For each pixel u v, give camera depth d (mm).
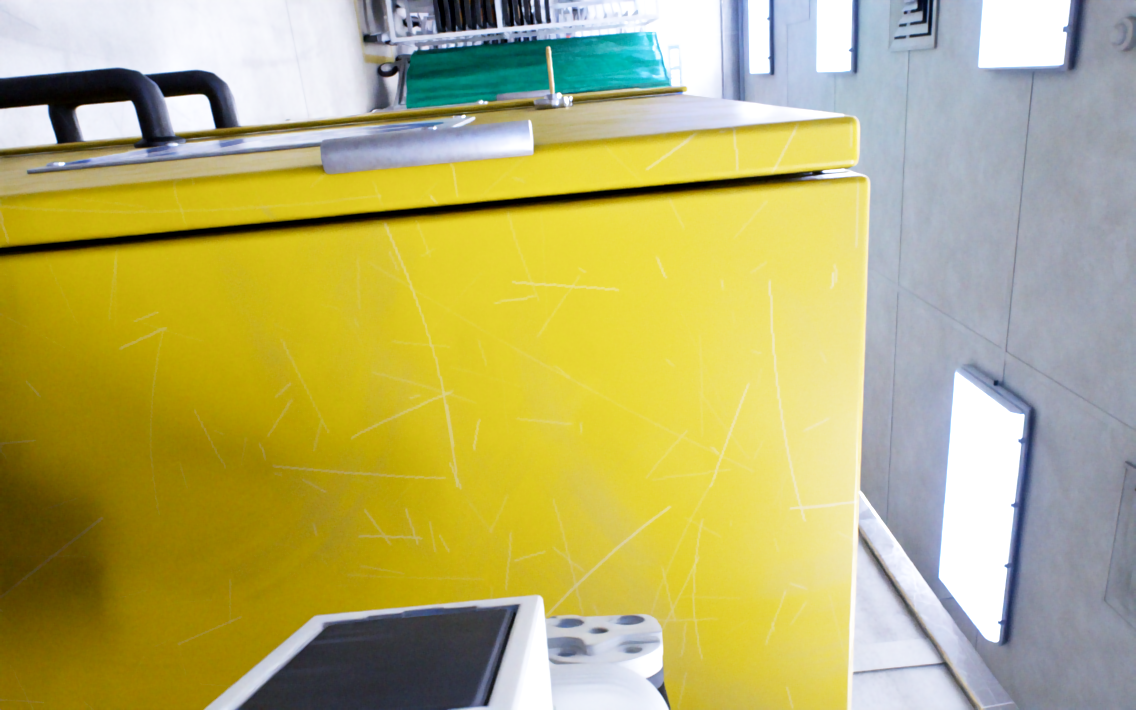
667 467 308
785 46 6479
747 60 7824
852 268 284
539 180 271
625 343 290
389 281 279
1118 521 2846
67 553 311
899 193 4505
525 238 276
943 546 4161
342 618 100
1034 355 3303
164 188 267
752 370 296
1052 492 3264
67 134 690
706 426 303
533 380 294
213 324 282
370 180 269
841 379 298
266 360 287
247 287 278
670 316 287
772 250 280
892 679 673
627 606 329
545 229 275
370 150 262
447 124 424
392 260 276
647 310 286
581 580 324
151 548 312
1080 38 2824
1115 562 2889
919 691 657
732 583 328
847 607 334
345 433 298
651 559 322
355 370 290
